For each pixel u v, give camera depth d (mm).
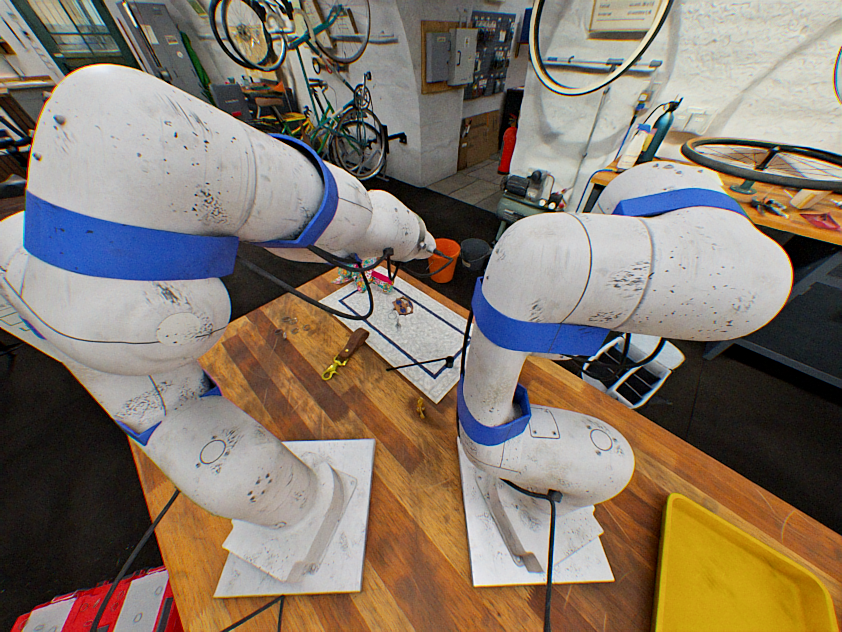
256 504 274
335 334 731
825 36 1206
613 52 1684
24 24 4055
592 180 1563
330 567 400
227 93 3399
